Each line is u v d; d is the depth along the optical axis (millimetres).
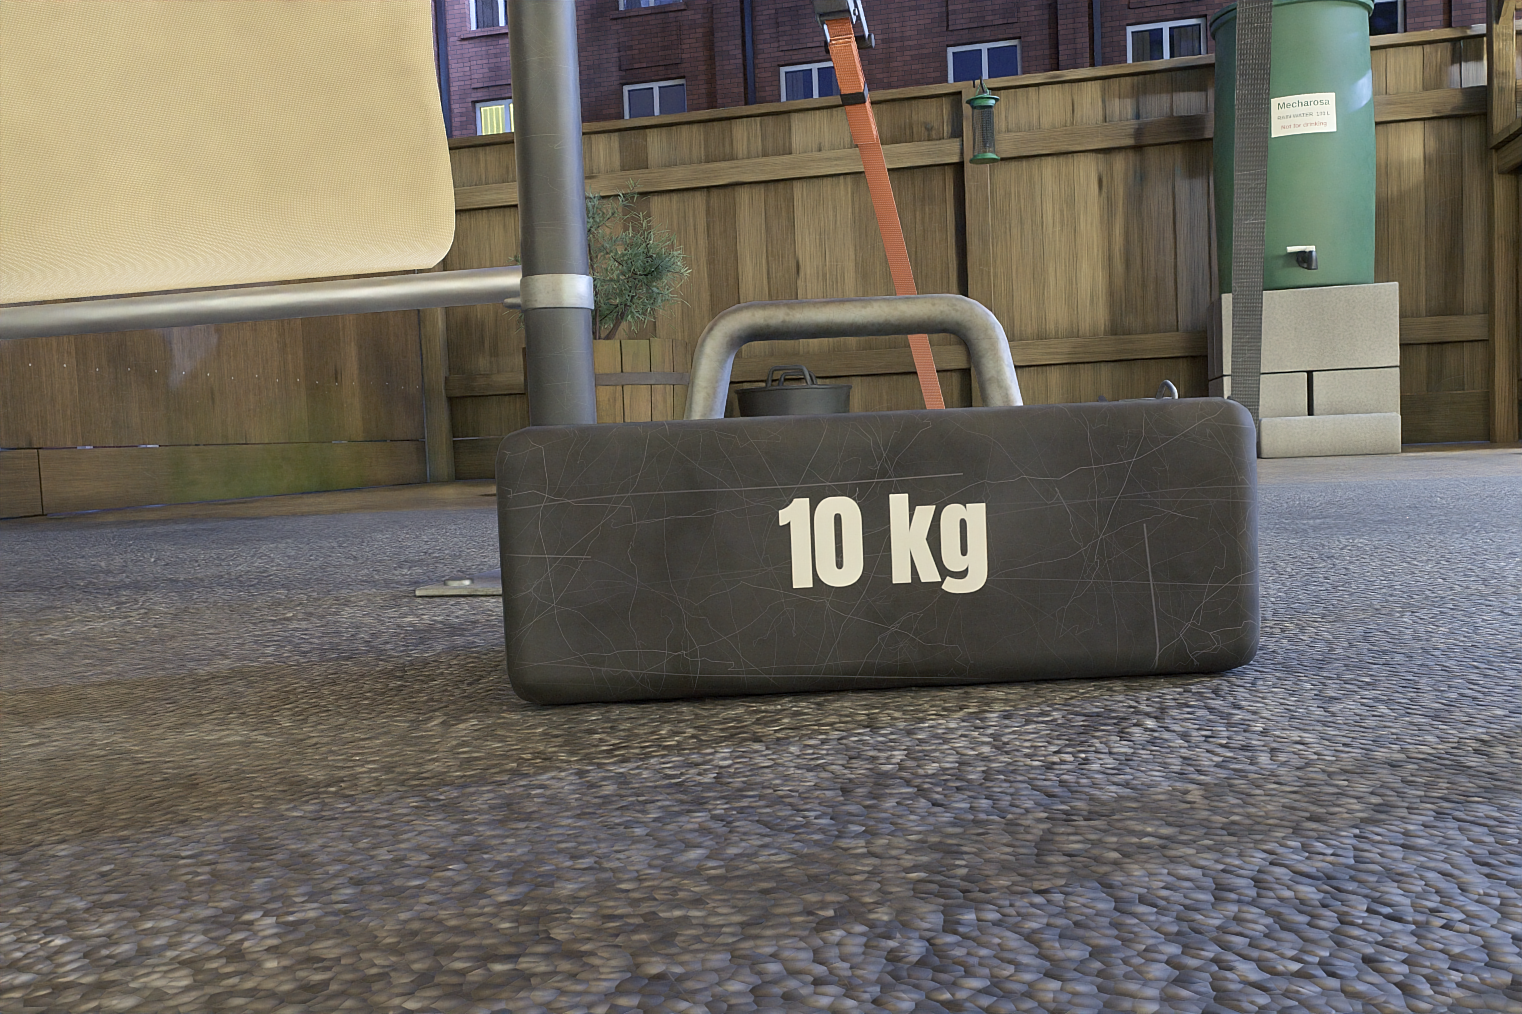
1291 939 249
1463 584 742
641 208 4360
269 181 1129
